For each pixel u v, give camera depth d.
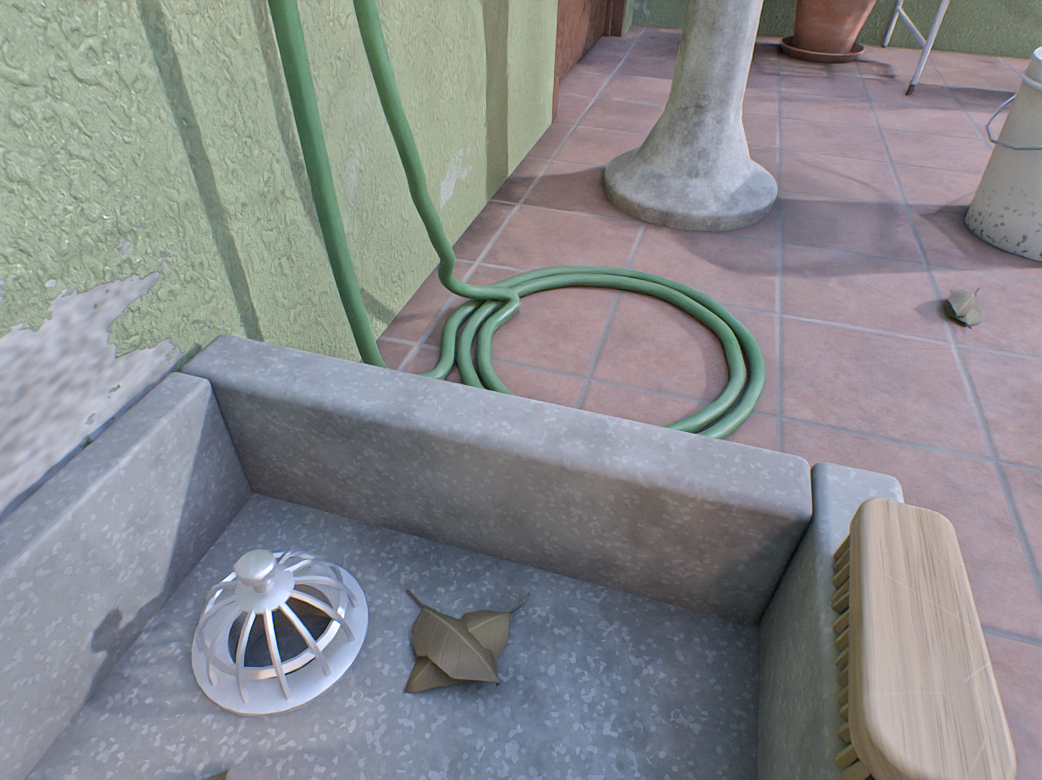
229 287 0.486
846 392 0.694
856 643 0.257
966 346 0.762
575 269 0.850
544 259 0.899
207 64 0.421
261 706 0.374
